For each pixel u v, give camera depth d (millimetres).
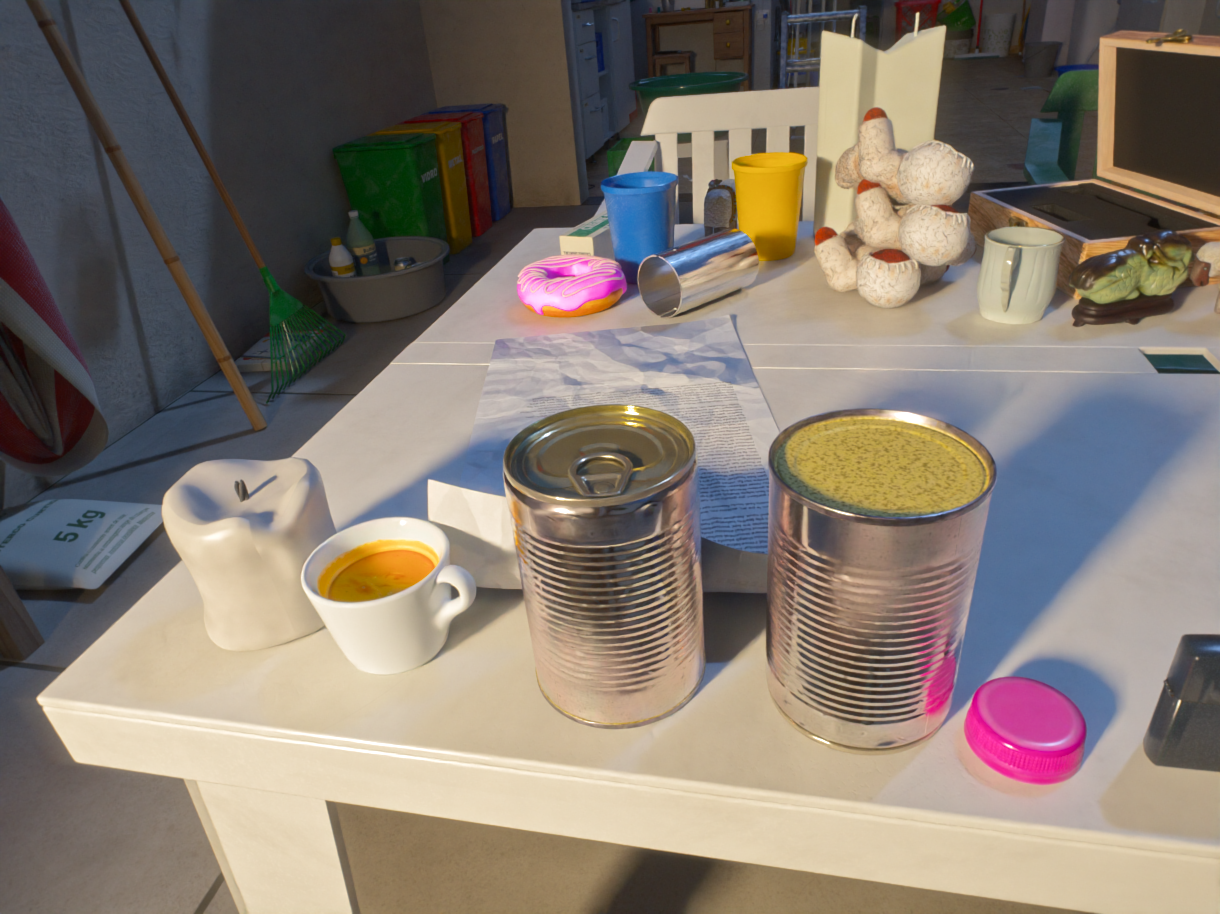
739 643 365
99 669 385
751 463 496
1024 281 624
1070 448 482
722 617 380
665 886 1010
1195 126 696
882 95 820
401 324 2869
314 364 2591
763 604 386
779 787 299
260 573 365
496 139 3937
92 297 2154
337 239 2898
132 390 2297
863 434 303
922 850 295
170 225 2410
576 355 665
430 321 2871
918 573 261
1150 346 592
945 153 630
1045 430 502
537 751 322
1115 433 492
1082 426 502
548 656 324
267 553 362
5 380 1774
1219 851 265
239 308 2723
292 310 2487
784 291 757
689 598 315
